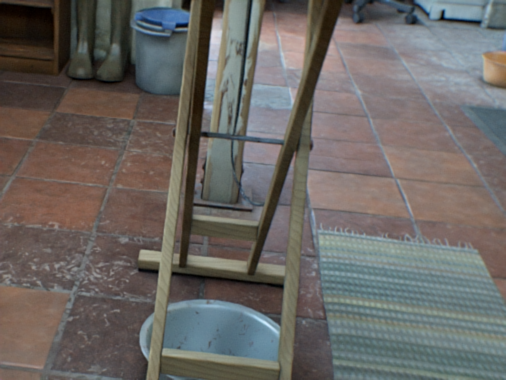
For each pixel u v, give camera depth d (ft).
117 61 10.524
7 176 7.598
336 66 11.841
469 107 10.429
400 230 7.111
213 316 5.186
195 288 6.008
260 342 5.053
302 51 12.491
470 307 5.999
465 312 5.934
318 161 8.443
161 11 10.162
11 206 7.022
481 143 9.275
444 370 5.272
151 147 8.485
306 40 4.492
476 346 5.545
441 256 6.698
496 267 6.614
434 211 7.514
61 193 7.326
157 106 9.681
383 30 14.186
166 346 5.089
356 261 6.518
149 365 4.101
